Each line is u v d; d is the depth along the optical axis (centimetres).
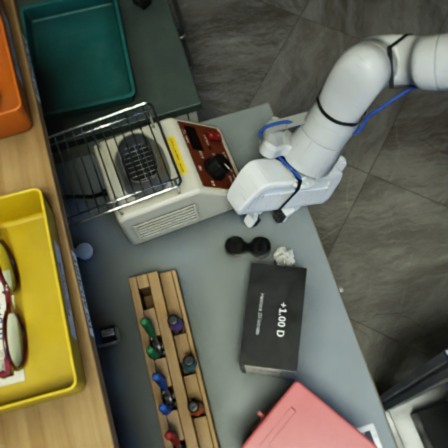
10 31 71.1
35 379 57.9
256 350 97.3
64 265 61.7
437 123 214.2
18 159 65.8
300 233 111.9
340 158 103.4
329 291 108.2
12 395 57.6
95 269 112.2
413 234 202.3
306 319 106.9
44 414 57.2
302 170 95.5
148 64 134.8
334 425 84.3
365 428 100.6
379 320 194.2
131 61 135.3
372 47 83.7
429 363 113.1
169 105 131.2
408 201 206.0
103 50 136.2
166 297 105.6
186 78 133.0
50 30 138.8
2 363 58.5
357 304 196.2
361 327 193.8
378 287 197.5
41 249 62.0
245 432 101.7
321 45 227.2
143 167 102.6
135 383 105.3
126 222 101.6
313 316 107.0
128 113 131.2
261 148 94.1
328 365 104.2
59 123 131.6
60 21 139.4
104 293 110.7
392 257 200.3
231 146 118.3
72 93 133.2
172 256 112.1
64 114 130.0
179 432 96.7
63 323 59.4
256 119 119.8
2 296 60.6
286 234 112.0
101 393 57.6
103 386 58.9
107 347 107.6
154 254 112.4
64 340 58.9
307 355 104.9
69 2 137.6
